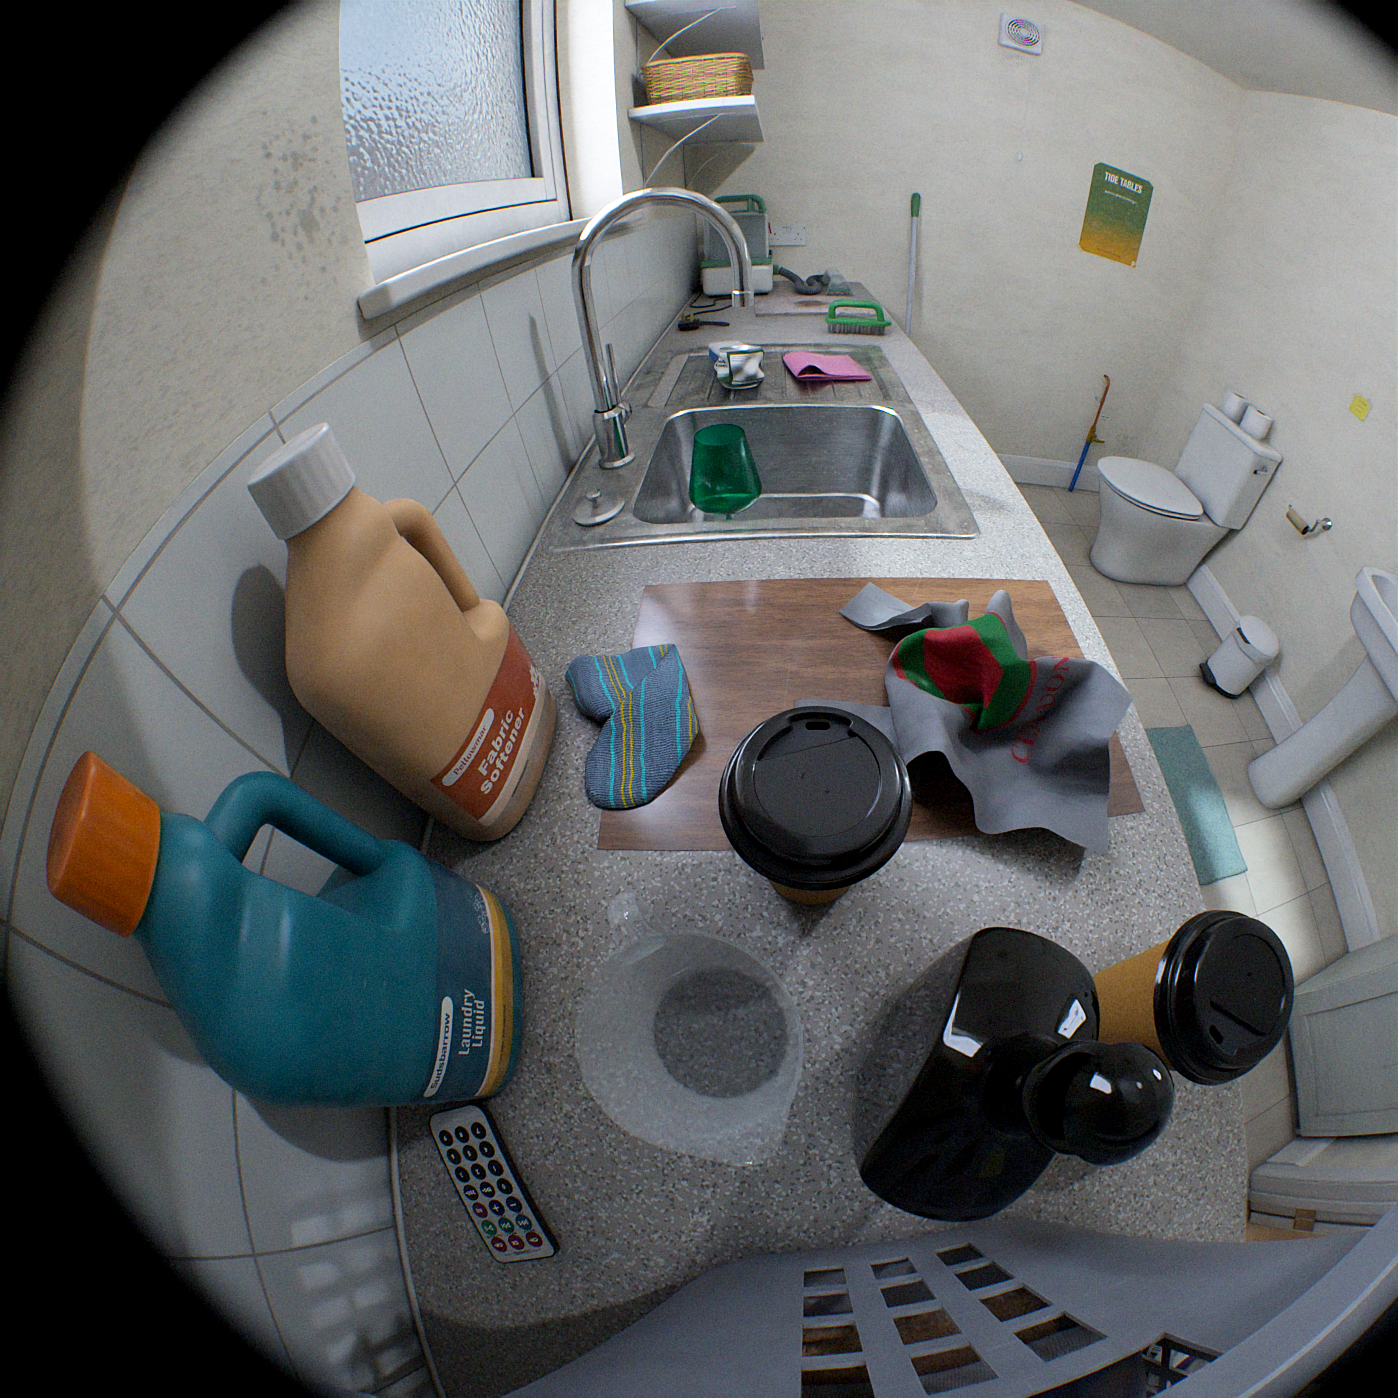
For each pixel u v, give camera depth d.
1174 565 1.806
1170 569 1.829
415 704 0.218
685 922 0.302
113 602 0.069
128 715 0.080
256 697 0.170
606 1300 0.139
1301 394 1.077
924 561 0.514
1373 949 0.774
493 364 0.393
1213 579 1.771
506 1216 0.161
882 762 0.230
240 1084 0.060
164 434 0.081
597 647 0.436
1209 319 1.402
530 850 0.323
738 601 0.471
